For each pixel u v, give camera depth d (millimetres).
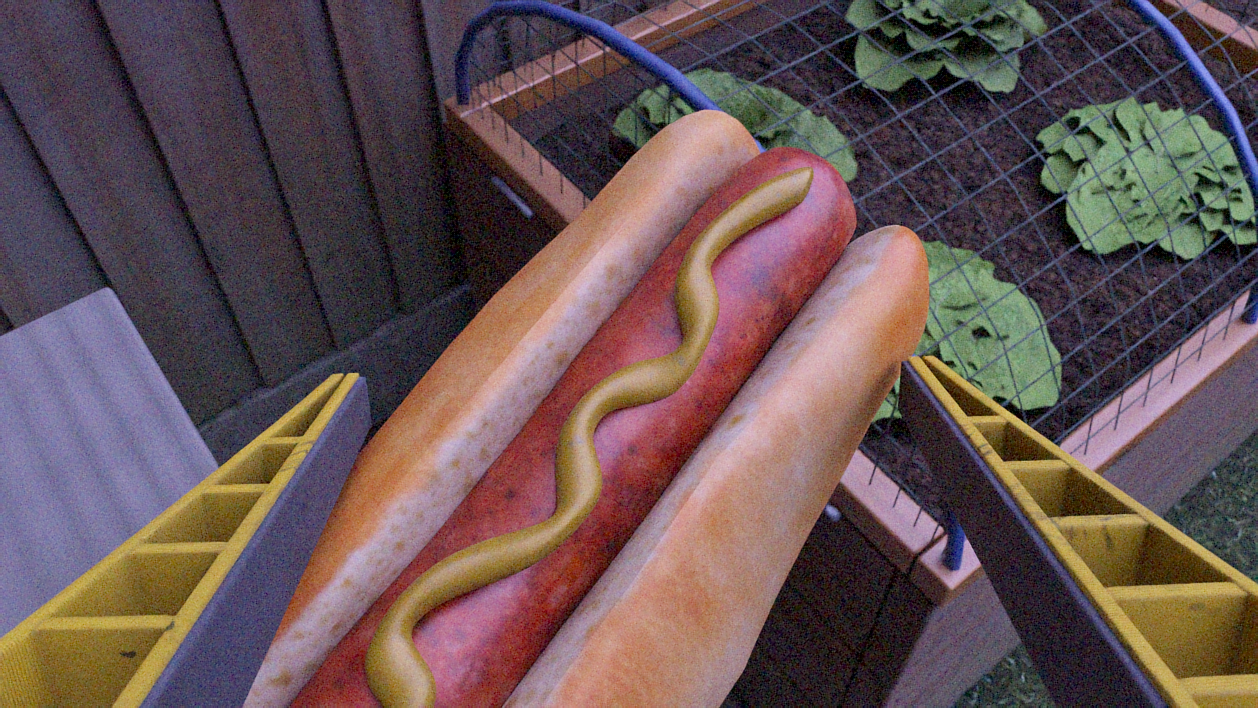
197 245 1001
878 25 1072
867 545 717
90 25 807
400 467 144
